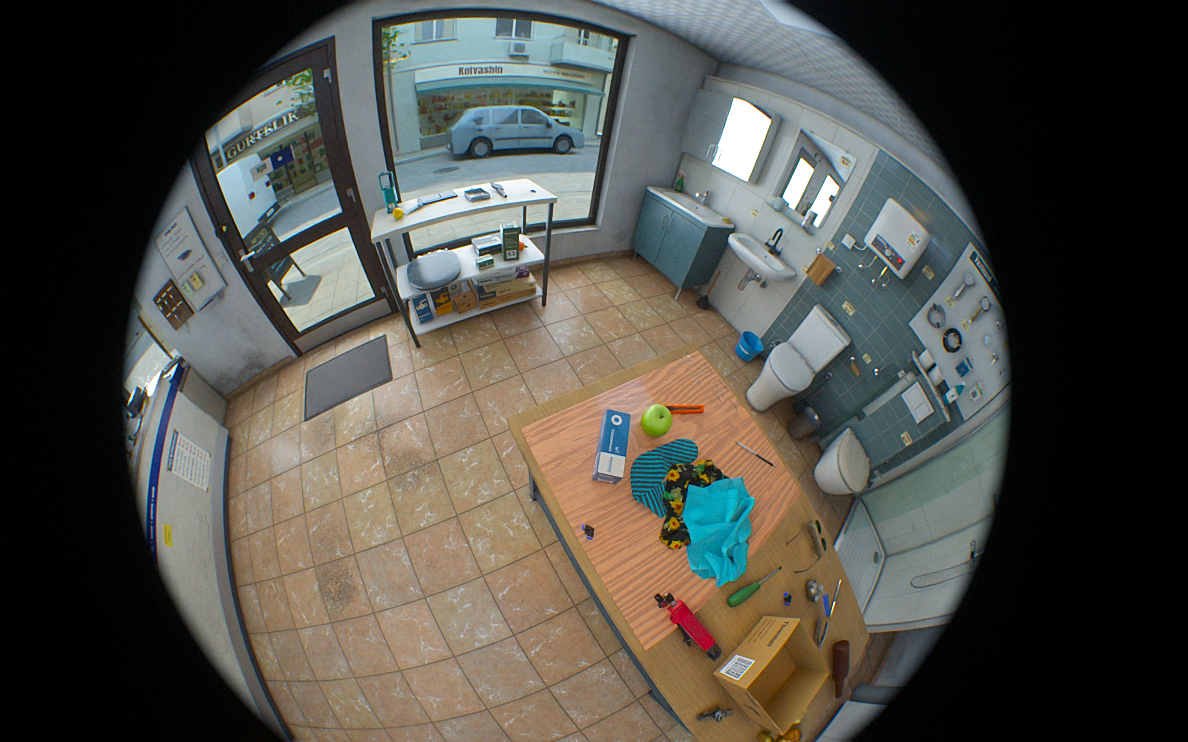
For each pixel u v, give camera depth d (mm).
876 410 1120
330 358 1672
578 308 2183
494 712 713
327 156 794
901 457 1018
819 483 1360
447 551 1156
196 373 870
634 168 1897
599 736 664
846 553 1170
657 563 517
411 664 787
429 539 1172
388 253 1560
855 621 362
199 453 708
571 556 1020
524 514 1314
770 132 1051
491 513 1295
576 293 2290
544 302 2118
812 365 1571
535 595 1098
